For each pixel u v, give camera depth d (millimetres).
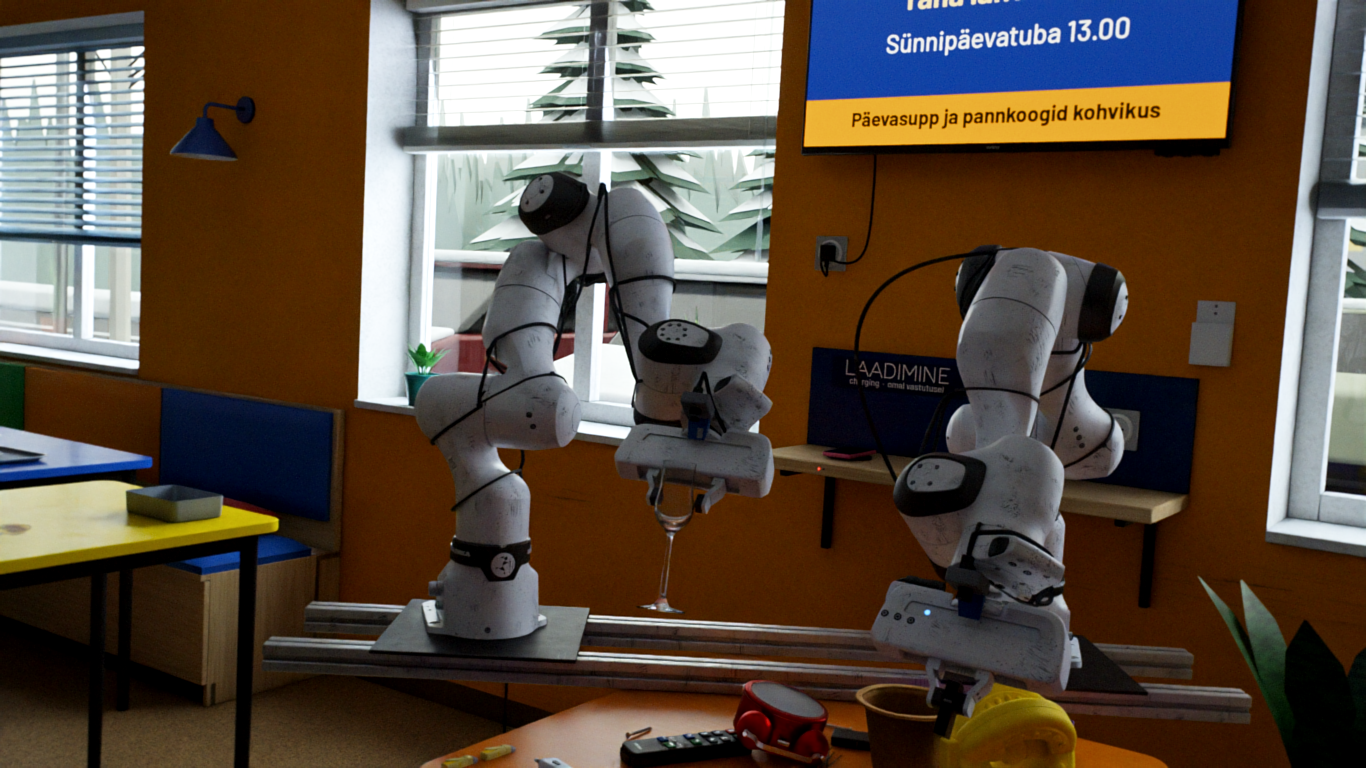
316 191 4212
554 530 3679
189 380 4637
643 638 2071
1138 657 2071
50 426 5032
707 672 1859
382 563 4094
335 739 3629
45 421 5050
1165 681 2725
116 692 3929
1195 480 2676
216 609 3829
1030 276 1564
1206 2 2560
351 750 3553
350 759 3488
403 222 4221
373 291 4143
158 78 4675
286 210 4300
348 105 4109
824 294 3154
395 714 3854
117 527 2777
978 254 1606
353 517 4165
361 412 4126
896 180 3035
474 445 1918
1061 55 2726
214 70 4490
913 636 1343
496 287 2019
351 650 1855
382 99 4104
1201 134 2573
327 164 4176
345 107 4117
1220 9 2546
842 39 3017
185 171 4606
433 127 4121
